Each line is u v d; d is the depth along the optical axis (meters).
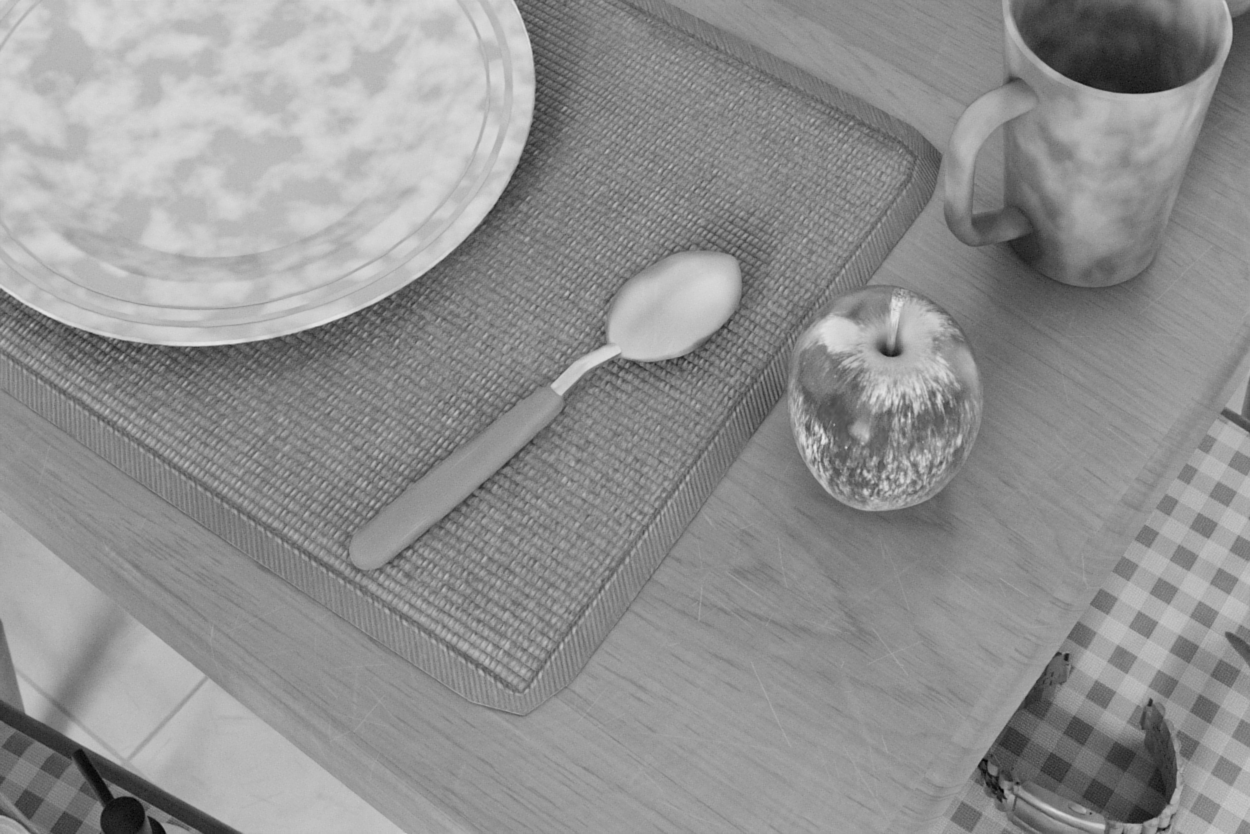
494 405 0.901
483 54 1.002
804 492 0.883
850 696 0.827
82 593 1.797
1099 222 0.917
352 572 0.854
